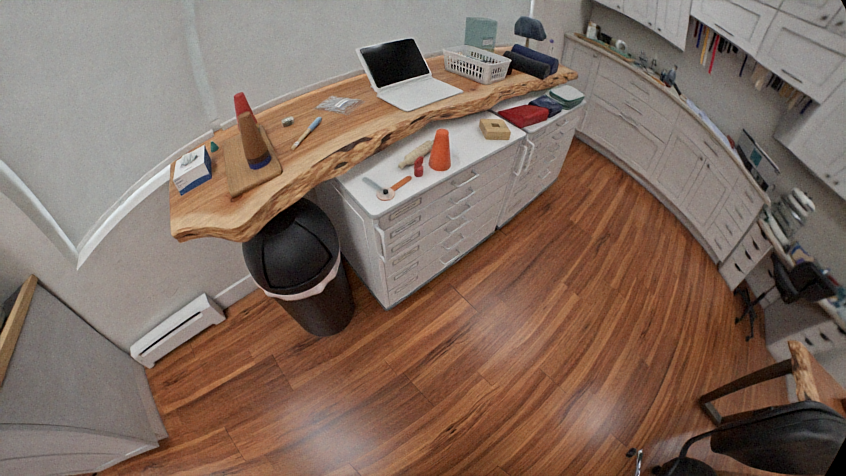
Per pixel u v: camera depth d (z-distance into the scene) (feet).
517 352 3.575
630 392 2.838
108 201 1.770
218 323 3.620
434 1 3.295
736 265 3.382
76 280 1.304
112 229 1.793
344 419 2.975
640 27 4.400
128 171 1.905
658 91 4.133
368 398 3.189
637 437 2.197
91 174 1.375
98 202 1.615
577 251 4.680
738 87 2.119
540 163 4.260
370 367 3.474
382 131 2.593
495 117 3.394
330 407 3.070
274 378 3.252
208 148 2.550
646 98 4.563
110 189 1.744
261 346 3.545
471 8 3.748
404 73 3.172
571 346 3.552
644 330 3.514
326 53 2.971
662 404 2.435
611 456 2.139
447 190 2.867
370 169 2.675
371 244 2.744
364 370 3.443
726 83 2.499
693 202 4.447
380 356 3.581
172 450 1.845
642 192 5.851
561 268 4.459
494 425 2.908
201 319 3.319
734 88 2.283
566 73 4.253
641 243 4.763
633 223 5.133
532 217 5.205
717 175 3.378
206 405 2.733
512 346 3.639
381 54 2.999
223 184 2.138
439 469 2.527
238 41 2.137
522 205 4.904
